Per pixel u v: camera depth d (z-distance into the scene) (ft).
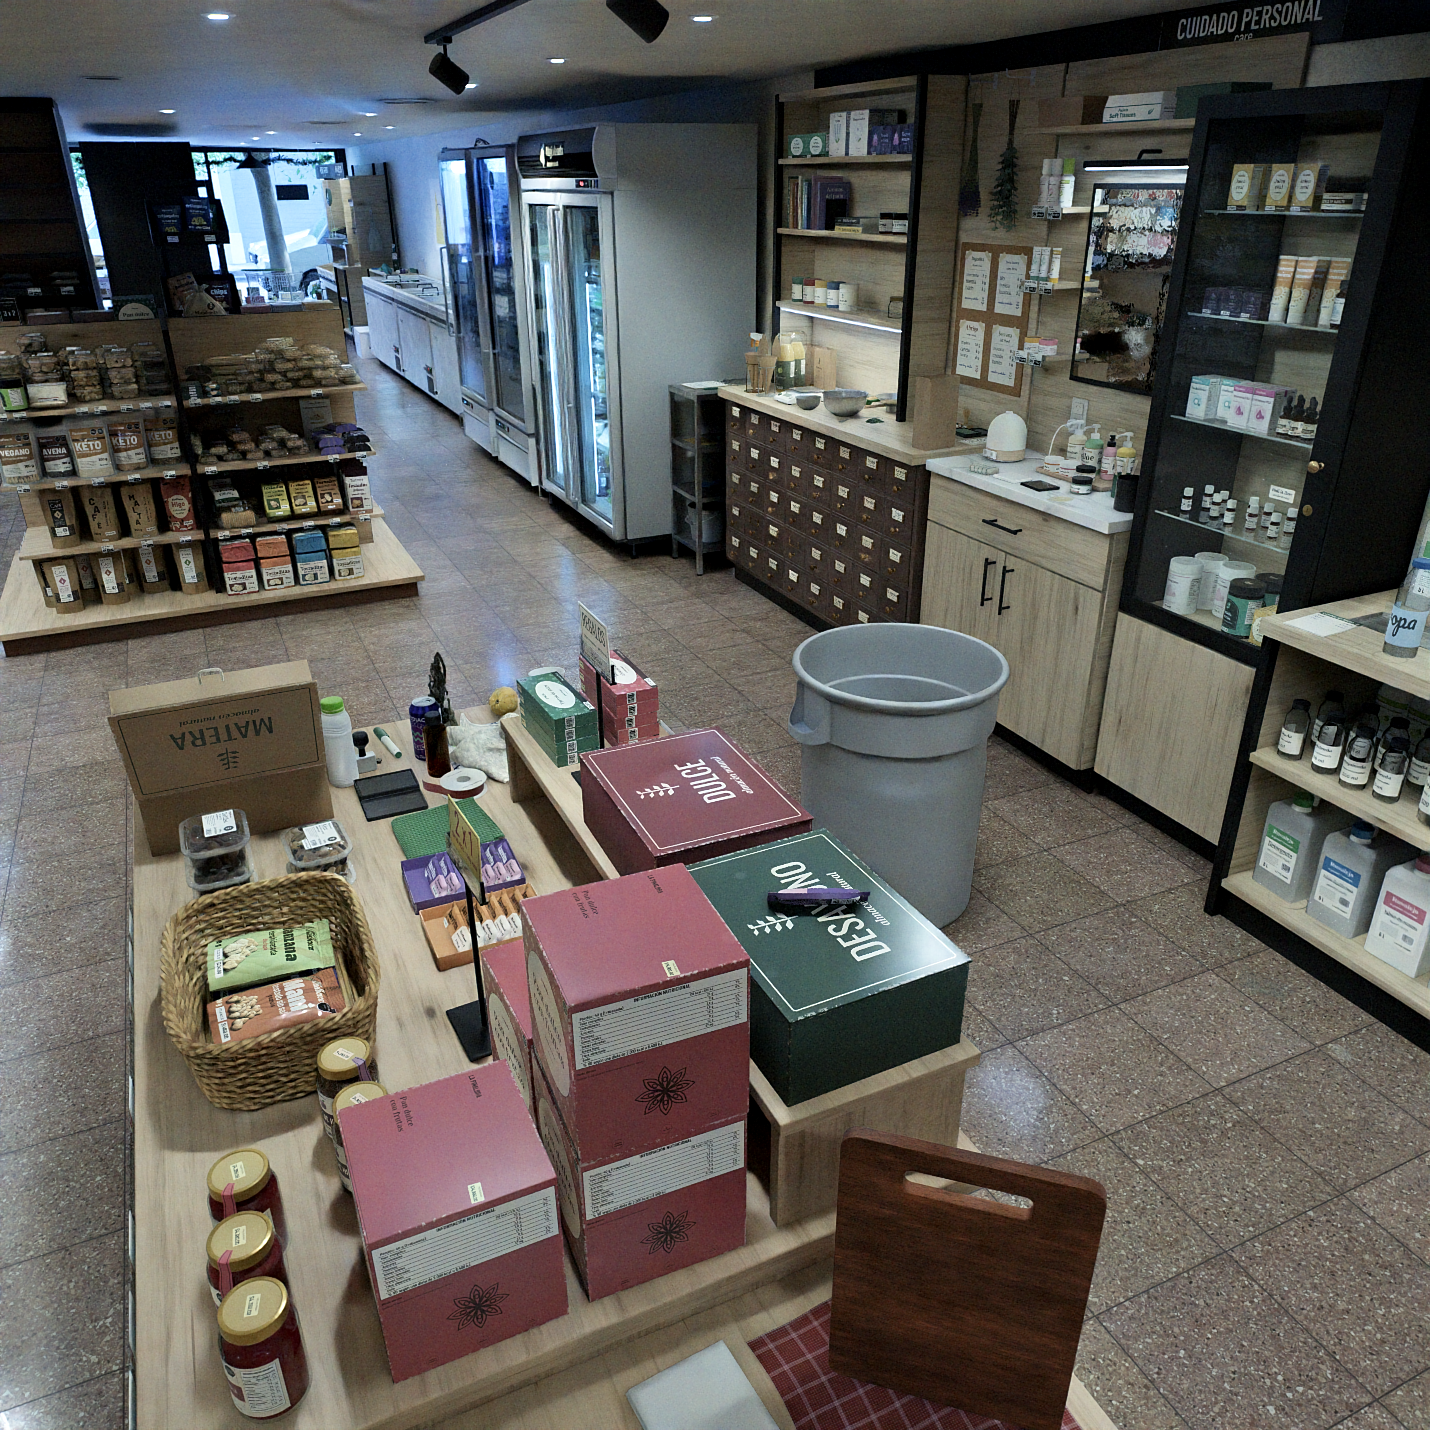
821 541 15.642
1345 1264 6.870
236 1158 3.842
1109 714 11.484
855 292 15.736
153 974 5.350
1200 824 10.649
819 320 17.371
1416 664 8.044
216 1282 3.516
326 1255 3.940
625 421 18.541
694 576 18.845
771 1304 4.042
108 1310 6.676
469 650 15.983
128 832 11.594
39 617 16.340
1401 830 8.279
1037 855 11.026
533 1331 3.672
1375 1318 6.545
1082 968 9.452
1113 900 10.331
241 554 16.956
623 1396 3.743
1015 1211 3.292
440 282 38.323
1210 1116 7.957
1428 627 8.695
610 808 5.059
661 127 16.981
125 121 27.636
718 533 18.985
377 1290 3.331
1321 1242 7.012
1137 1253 6.955
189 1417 3.428
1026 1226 3.269
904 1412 3.682
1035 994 9.159
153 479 17.728
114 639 16.469
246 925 5.646
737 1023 3.506
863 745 9.044
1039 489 11.725
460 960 5.369
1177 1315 6.575
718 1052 3.525
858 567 14.881
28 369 16.185
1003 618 12.486
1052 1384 3.505
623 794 5.037
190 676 15.245
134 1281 6.850
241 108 23.292
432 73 11.518
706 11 10.422
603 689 6.228
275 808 6.467
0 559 20.102
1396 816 8.444
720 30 11.783
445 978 5.300
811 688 9.171
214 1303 3.776
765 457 16.687
